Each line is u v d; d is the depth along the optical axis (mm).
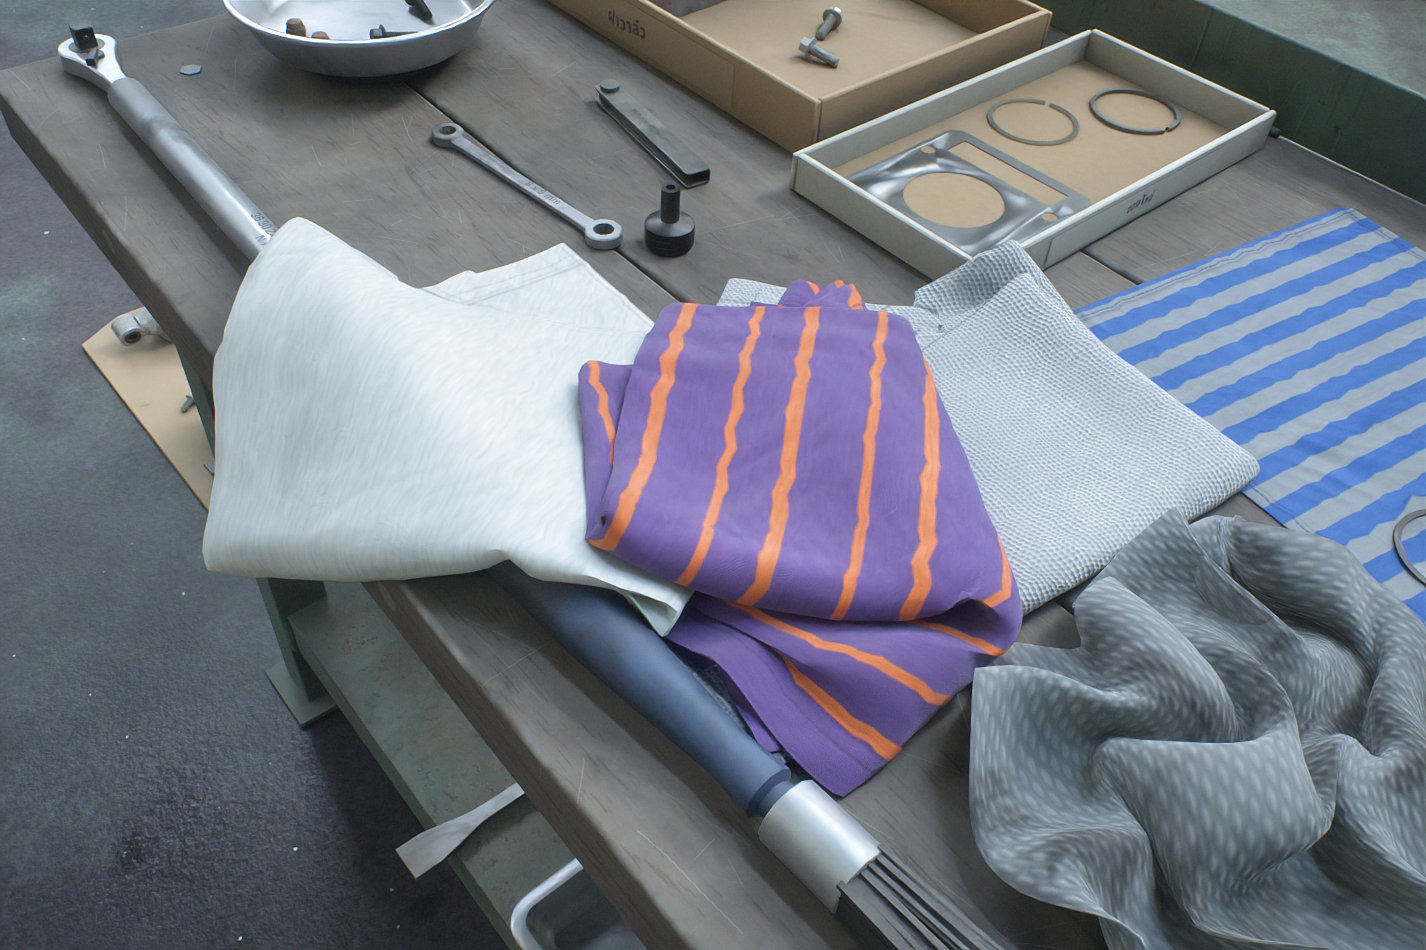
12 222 1495
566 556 383
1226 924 335
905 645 380
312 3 697
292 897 906
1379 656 400
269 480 453
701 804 365
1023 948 338
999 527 439
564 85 675
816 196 596
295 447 449
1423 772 352
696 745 359
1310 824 333
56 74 657
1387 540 456
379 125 635
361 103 650
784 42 715
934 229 582
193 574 1118
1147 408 481
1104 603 394
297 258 494
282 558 438
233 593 1105
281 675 1039
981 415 483
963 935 317
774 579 388
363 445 430
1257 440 492
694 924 339
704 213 591
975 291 531
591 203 593
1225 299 560
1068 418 483
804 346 477
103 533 1148
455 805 834
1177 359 527
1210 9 671
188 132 621
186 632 1072
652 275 556
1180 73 674
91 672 1038
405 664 914
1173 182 607
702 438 441
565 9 736
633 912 364
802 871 335
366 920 896
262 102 646
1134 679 372
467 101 658
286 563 438
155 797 958
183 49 683
